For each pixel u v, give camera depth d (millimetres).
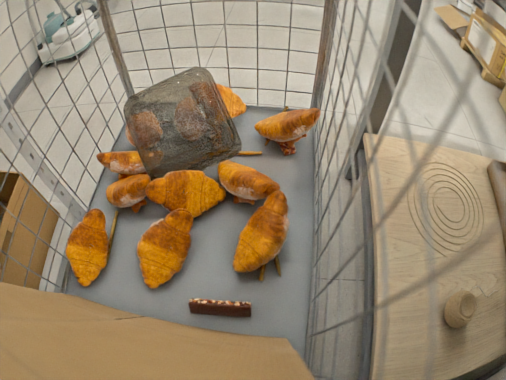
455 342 409
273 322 535
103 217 574
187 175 614
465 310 399
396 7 407
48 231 628
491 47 1073
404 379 389
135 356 229
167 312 546
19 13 932
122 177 675
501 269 474
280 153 742
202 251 614
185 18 1472
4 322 151
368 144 662
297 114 662
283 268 592
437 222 552
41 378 97
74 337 221
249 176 602
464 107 1083
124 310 544
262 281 579
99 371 156
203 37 1326
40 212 593
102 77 1201
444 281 483
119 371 172
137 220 653
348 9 1557
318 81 703
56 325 235
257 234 551
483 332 404
